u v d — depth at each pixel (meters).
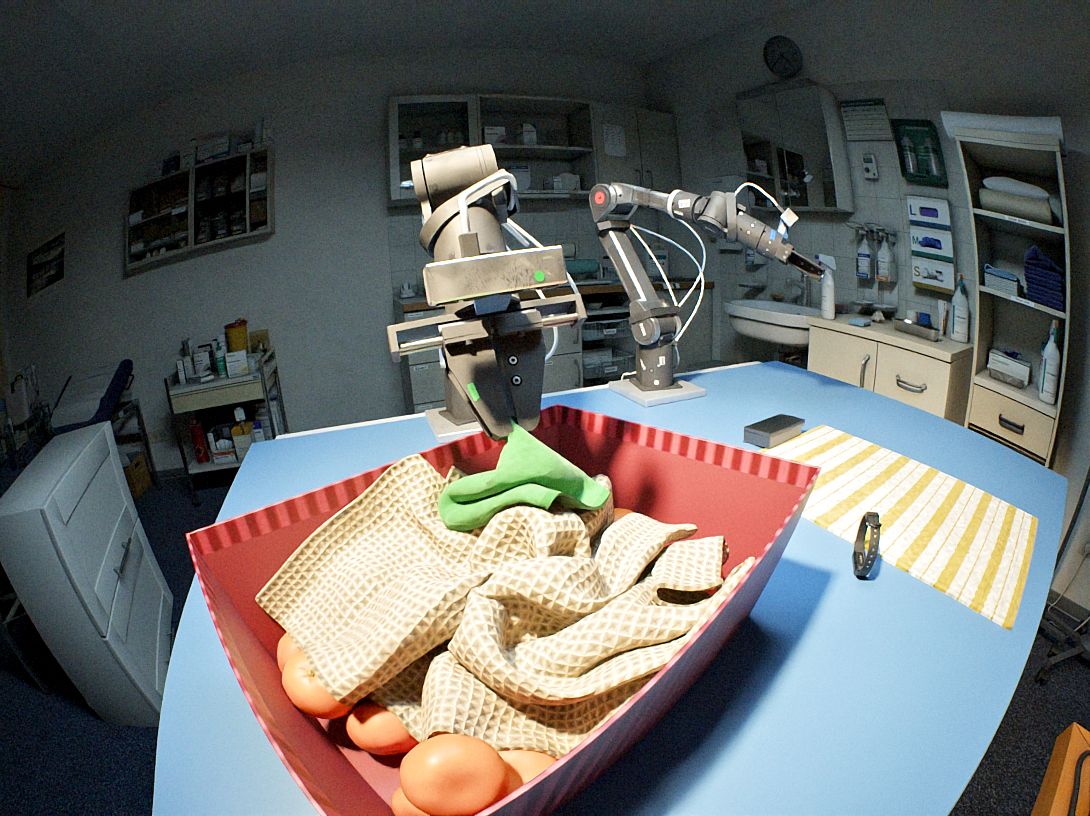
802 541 0.450
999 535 0.310
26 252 1.563
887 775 0.135
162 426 2.443
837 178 1.606
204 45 1.415
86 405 1.732
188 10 0.971
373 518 0.370
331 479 0.686
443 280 0.295
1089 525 0.465
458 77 2.541
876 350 1.345
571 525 0.310
